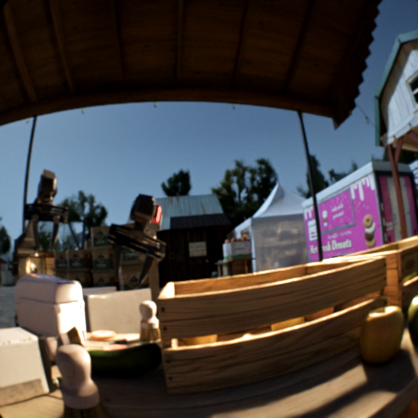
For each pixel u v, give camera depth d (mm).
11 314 3853
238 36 2519
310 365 340
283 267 10738
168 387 306
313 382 282
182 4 2042
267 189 40916
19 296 484
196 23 2351
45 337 456
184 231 13911
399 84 2637
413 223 4613
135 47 2501
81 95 2689
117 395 292
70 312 504
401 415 352
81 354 219
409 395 167
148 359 357
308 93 3224
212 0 2125
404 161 13311
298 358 335
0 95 2363
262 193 40865
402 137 2810
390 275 419
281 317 342
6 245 30965
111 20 2136
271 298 345
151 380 357
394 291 402
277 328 491
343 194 5794
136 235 619
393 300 402
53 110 2637
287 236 10986
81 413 204
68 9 1841
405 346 263
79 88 2798
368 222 4858
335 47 2541
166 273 13415
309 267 681
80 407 192
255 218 10865
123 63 2651
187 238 13875
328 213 6569
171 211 16474
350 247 5586
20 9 1527
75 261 9636
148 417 242
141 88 2803
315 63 2791
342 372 280
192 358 317
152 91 2814
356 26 2187
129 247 623
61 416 200
